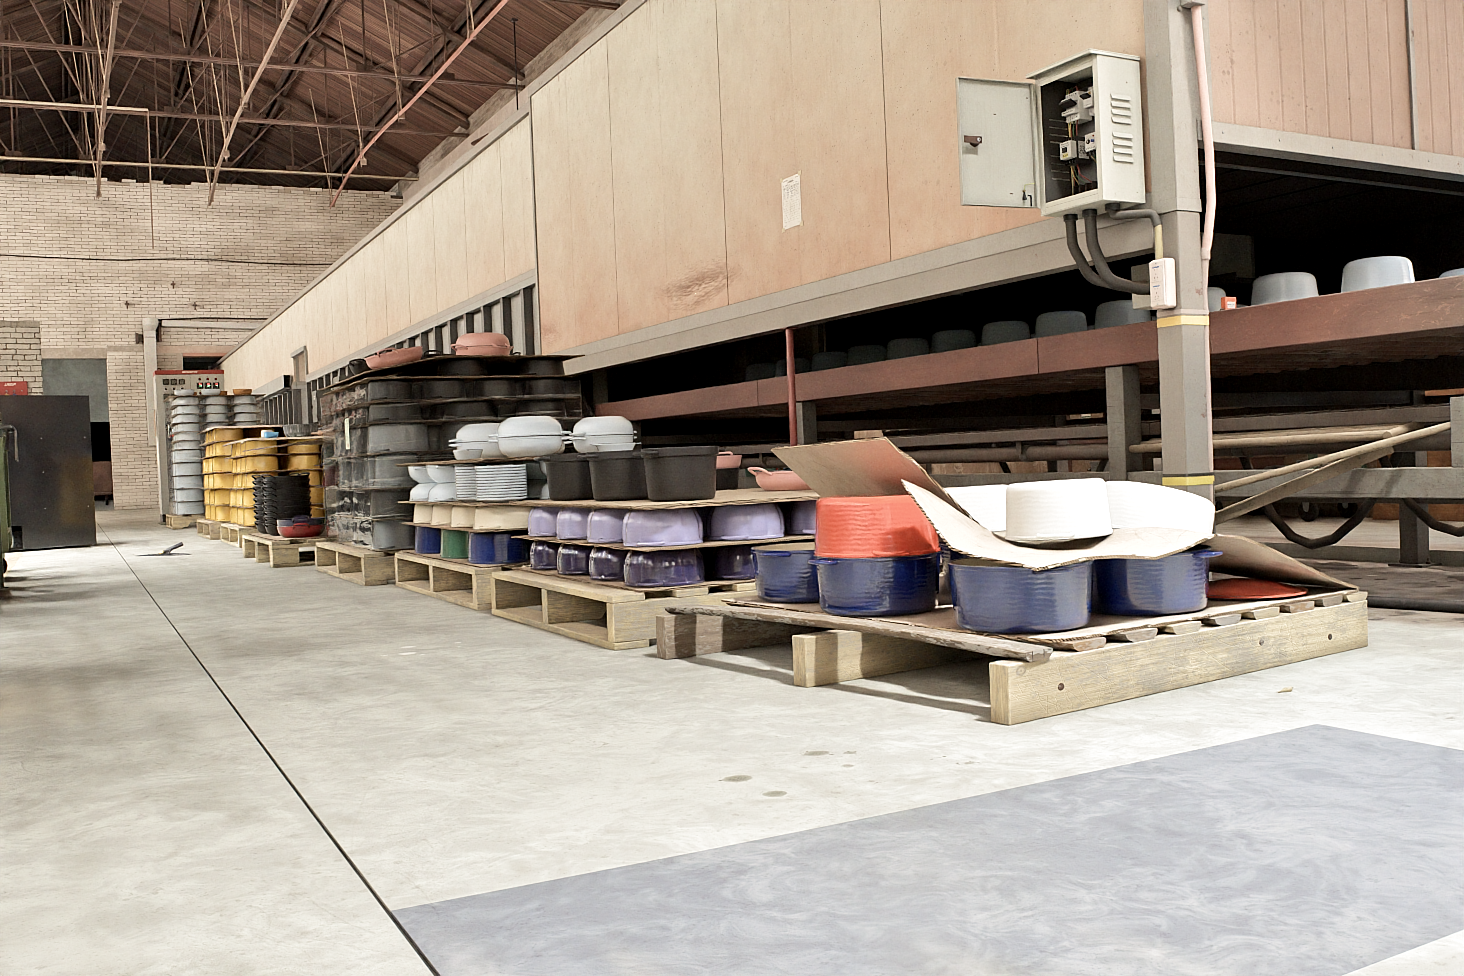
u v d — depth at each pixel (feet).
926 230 14.770
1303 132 12.309
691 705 8.168
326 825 5.671
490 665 10.165
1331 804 5.316
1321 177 13.695
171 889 4.832
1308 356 14.565
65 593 18.510
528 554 14.803
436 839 5.398
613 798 5.963
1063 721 7.209
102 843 5.482
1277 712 7.164
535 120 26.302
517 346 29.246
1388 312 10.897
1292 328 11.784
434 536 16.856
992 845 5.005
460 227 32.463
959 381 16.248
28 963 4.098
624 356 22.637
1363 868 4.503
